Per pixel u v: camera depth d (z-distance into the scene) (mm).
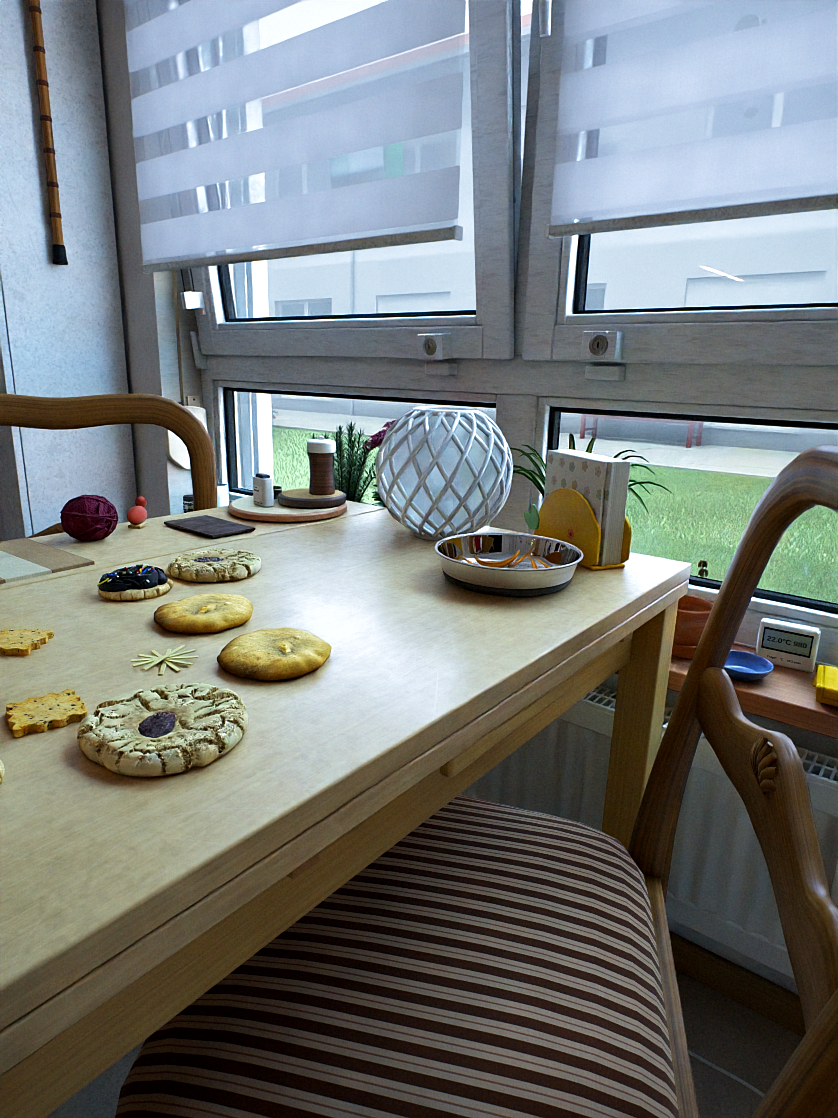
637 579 799
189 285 1807
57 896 306
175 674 526
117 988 303
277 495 1142
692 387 1104
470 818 762
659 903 734
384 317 1464
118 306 1807
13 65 1529
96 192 1714
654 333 1104
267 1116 465
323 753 424
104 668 534
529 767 1175
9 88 1531
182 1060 501
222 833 350
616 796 934
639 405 1167
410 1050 501
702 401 1098
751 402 1055
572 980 562
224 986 556
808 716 922
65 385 1739
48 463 1741
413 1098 473
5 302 1601
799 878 436
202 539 930
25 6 1527
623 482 816
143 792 381
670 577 816
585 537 835
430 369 1373
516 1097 473
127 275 1795
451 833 730
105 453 1851
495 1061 495
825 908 389
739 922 1001
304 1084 481
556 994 547
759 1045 1045
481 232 1227
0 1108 316
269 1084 481
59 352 1714
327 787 392
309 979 554
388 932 597
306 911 463
